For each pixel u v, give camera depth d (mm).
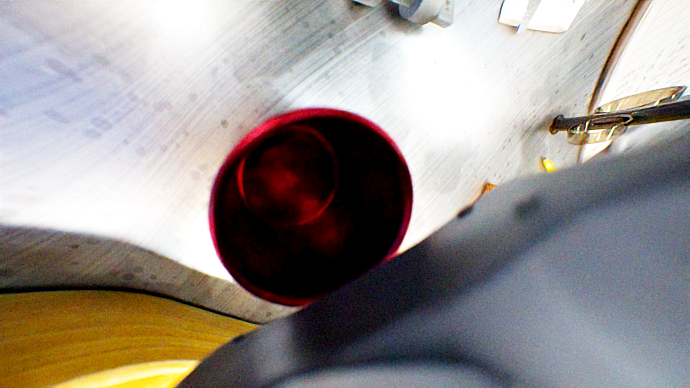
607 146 361
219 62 117
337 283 114
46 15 94
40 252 116
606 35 248
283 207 162
